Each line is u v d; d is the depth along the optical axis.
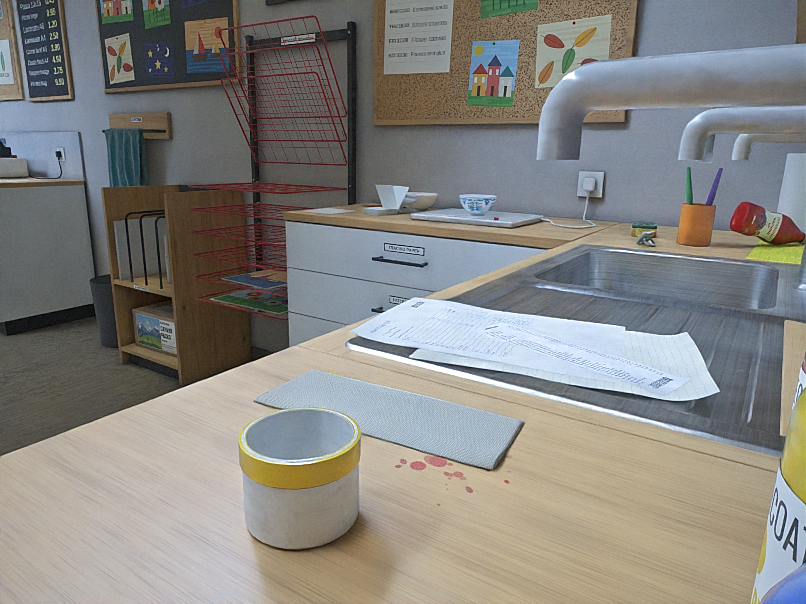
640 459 0.419
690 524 0.346
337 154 2.526
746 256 1.295
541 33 1.921
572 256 1.241
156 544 0.320
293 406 0.489
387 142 2.370
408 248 1.778
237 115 2.819
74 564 0.304
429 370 0.583
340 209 2.147
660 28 1.746
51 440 0.431
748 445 0.437
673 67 0.091
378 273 1.865
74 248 3.697
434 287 1.756
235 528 0.335
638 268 1.316
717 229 1.770
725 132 0.192
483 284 0.955
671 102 0.093
